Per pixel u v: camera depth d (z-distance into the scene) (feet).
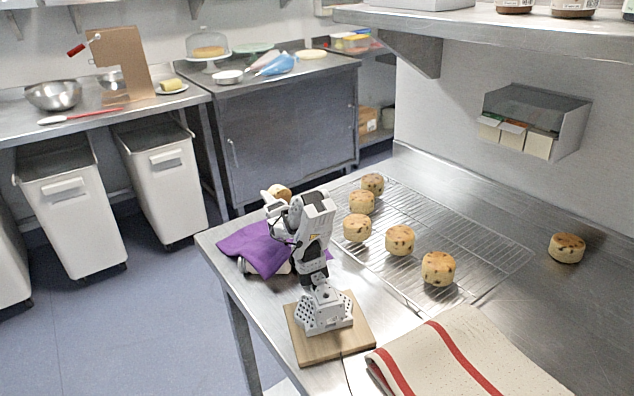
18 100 7.002
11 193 7.627
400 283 2.675
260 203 9.277
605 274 2.658
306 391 2.040
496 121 2.792
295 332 2.314
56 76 7.333
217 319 6.312
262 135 7.921
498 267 2.674
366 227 2.922
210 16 8.498
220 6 8.539
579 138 2.703
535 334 2.271
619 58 1.692
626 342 2.202
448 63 3.436
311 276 2.366
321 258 2.370
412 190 3.578
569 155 2.846
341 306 2.205
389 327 2.363
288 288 2.683
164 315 6.433
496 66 3.081
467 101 3.405
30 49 6.976
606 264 2.740
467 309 2.258
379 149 11.540
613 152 2.608
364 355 2.205
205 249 3.090
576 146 2.725
